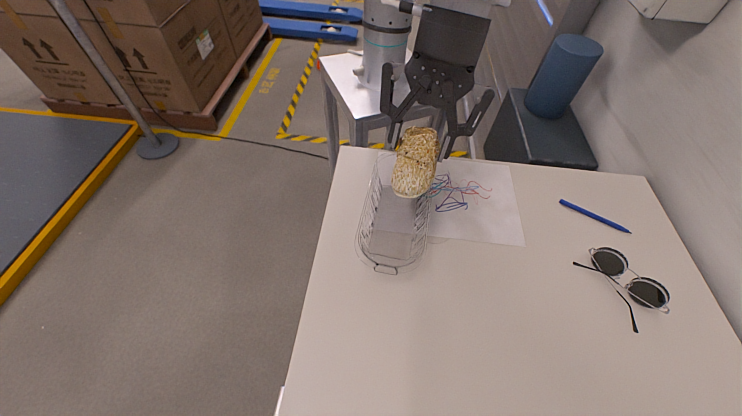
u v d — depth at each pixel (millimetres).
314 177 1694
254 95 2102
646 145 712
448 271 530
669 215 638
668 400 431
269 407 1062
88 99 1760
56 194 1462
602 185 672
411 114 888
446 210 606
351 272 519
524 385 432
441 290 509
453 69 348
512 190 647
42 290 1254
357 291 500
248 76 2213
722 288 528
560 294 516
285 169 1717
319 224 1515
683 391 439
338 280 509
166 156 1726
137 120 1596
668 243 590
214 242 1425
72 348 1136
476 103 367
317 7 2787
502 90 1492
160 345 1158
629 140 764
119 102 1758
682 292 531
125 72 1597
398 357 445
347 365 435
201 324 1210
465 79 350
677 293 529
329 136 1207
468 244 564
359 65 972
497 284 521
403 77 906
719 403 433
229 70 2028
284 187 1641
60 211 1420
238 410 1052
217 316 1231
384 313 481
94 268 1320
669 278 545
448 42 312
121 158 1691
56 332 1164
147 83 1639
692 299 524
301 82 2222
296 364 432
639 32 767
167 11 1438
